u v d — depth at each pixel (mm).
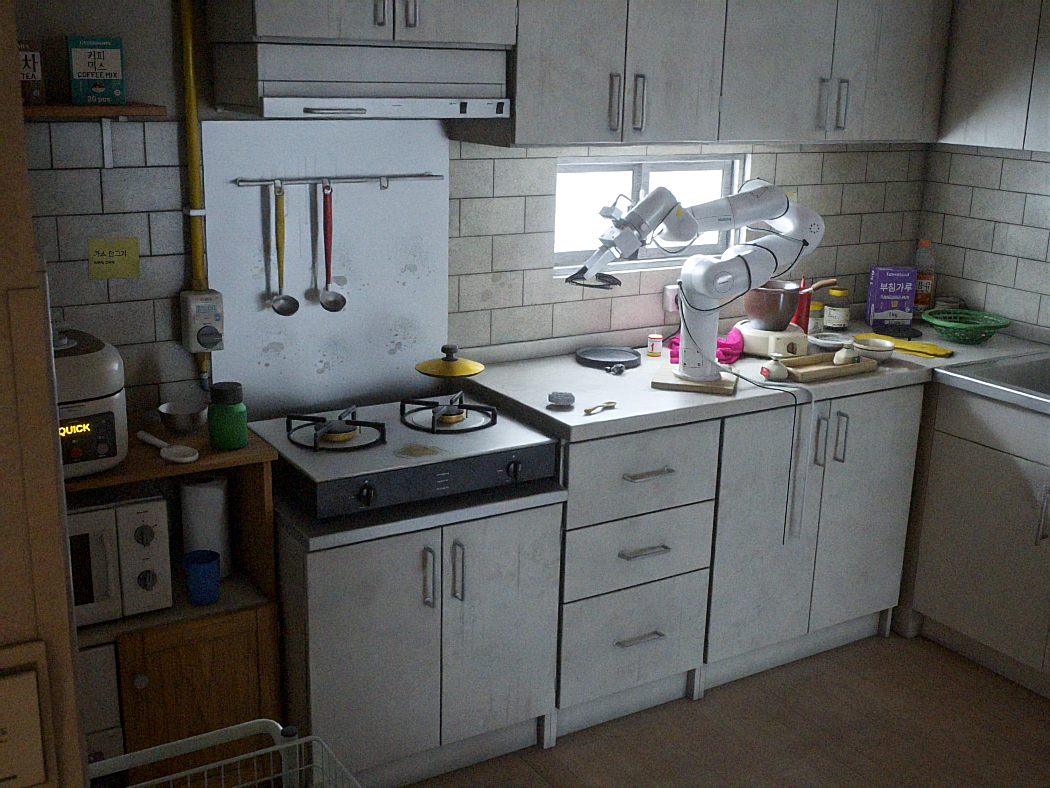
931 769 2930
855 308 3978
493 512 2666
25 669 801
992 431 3257
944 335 3676
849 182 3839
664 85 2970
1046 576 3165
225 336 2853
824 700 3243
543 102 2797
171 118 2671
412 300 3098
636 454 2876
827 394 3154
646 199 2949
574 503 2810
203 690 2564
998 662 3409
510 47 2739
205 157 2724
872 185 3899
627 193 3513
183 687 2537
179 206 2721
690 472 2985
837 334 3586
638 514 2941
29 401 767
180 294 2746
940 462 3420
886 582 3517
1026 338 3753
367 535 2507
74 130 2561
